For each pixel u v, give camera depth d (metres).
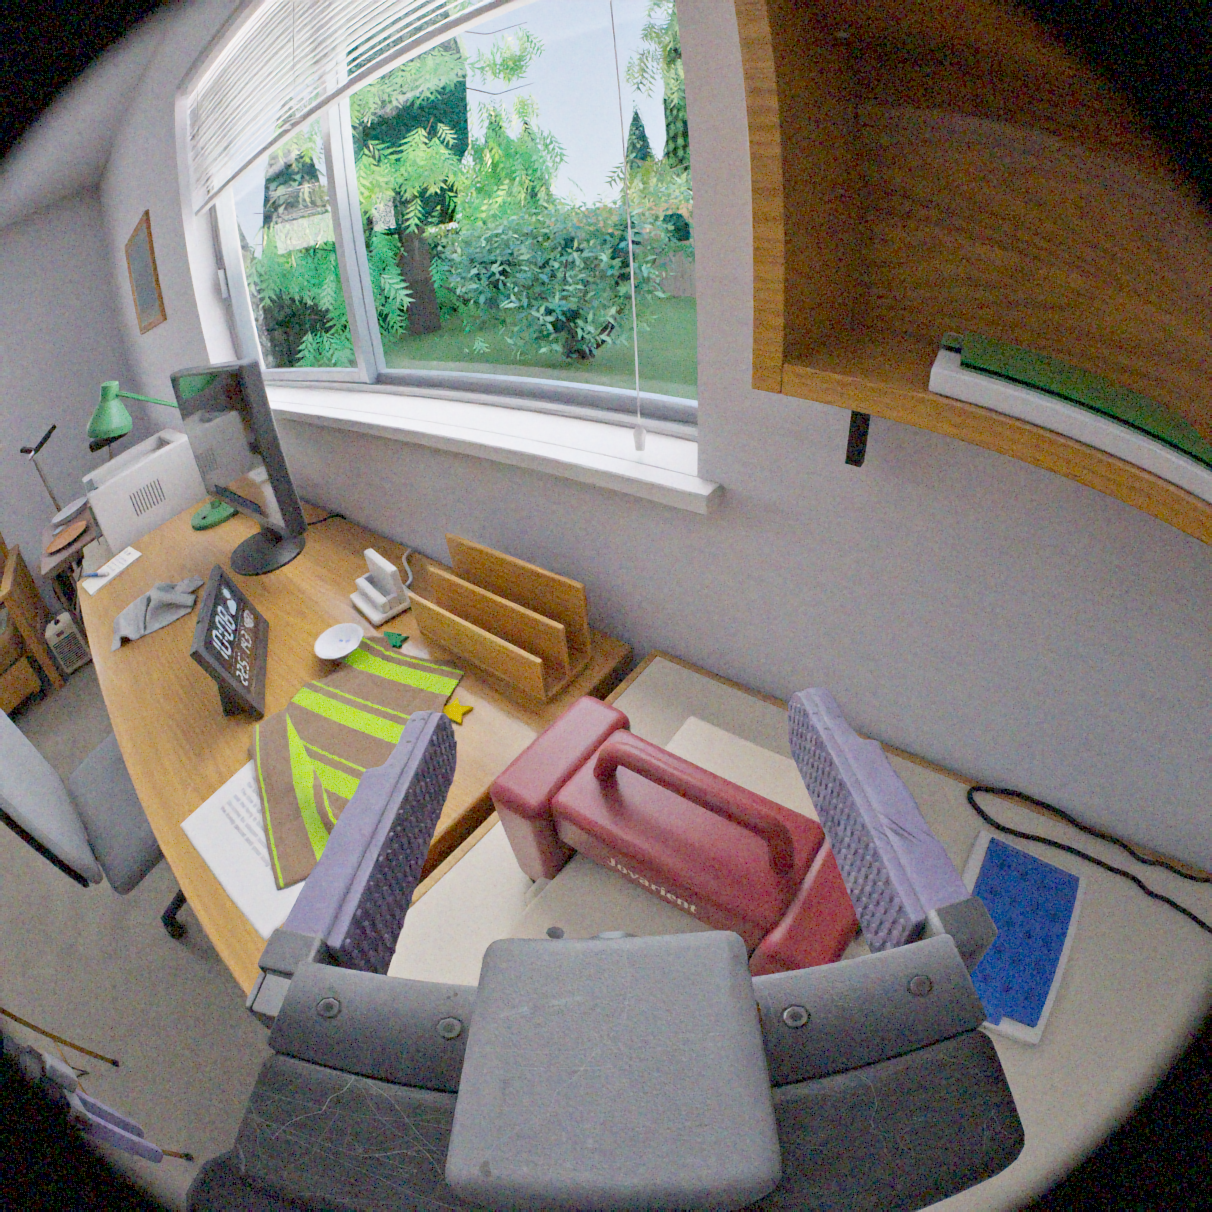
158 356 1.645
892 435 0.402
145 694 0.699
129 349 2.055
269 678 0.720
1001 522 0.373
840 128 0.224
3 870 0.994
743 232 0.378
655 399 0.665
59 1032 0.623
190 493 1.307
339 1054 0.058
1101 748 0.381
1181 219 0.123
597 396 0.715
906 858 0.097
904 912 0.087
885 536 0.454
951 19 0.114
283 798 0.546
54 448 1.985
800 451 0.465
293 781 0.554
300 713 0.658
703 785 0.323
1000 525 0.375
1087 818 0.419
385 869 0.117
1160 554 0.276
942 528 0.413
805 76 0.172
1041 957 0.306
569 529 0.709
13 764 0.597
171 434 1.337
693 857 0.328
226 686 0.608
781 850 0.299
